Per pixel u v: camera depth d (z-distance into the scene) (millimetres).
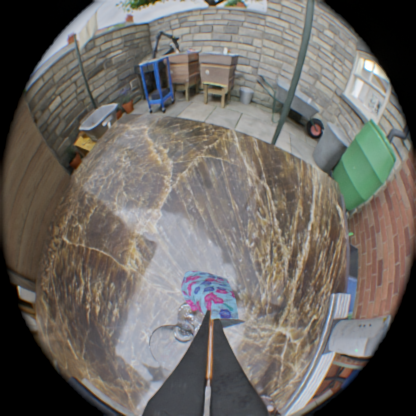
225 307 114
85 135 895
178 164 416
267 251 301
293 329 205
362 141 437
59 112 709
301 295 244
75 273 237
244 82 1920
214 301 122
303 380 97
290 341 190
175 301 249
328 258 279
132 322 214
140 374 141
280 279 269
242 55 1486
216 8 778
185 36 1389
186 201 358
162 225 327
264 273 278
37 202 225
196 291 174
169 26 1195
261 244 309
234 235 320
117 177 396
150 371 153
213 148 451
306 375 105
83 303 202
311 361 133
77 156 1247
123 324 206
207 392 133
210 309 117
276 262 288
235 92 2161
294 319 218
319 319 201
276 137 766
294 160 448
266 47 1182
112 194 365
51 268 212
